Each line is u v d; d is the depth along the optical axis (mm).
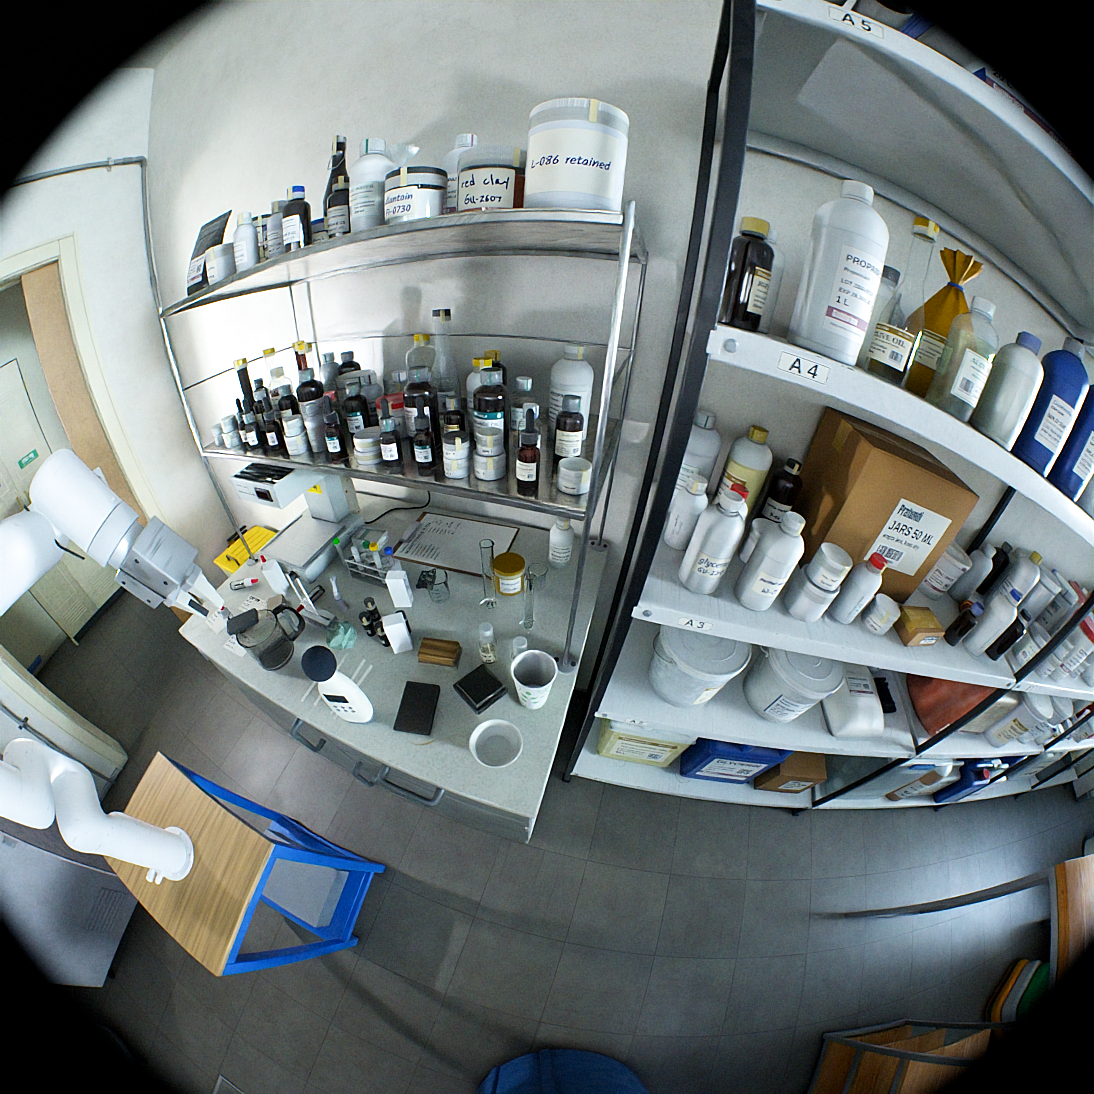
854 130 188
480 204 294
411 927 816
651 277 593
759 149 346
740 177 189
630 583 543
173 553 265
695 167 414
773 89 179
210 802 477
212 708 1283
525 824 664
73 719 653
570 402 511
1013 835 683
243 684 725
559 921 892
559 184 245
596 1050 499
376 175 265
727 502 494
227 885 362
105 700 1073
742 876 987
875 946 605
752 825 1147
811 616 536
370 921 800
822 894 862
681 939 822
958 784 838
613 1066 411
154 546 243
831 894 852
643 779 1200
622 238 262
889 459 445
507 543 1007
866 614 543
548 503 492
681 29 187
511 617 819
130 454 905
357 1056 368
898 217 320
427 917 855
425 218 278
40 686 530
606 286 629
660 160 421
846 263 229
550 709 655
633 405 789
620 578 1087
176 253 636
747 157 367
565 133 204
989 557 519
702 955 763
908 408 267
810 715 811
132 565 234
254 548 1372
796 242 452
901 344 273
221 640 666
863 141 202
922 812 1018
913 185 234
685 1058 439
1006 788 833
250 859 422
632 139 402
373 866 877
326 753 997
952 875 705
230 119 311
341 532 919
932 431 267
